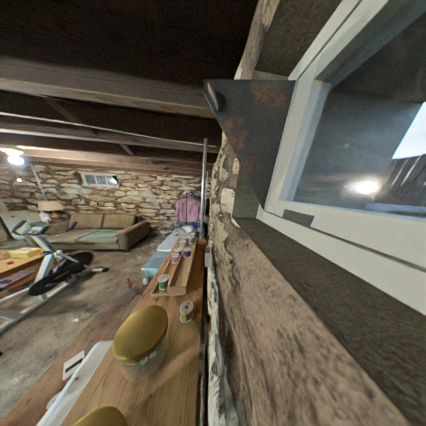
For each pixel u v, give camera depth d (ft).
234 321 0.661
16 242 7.409
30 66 1.081
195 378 0.589
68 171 7.519
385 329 0.206
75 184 7.816
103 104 2.196
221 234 1.084
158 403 0.514
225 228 1.010
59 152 4.515
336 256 0.398
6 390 2.227
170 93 1.244
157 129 2.444
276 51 0.606
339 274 0.347
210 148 2.668
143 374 0.591
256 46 0.623
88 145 3.475
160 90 1.228
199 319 0.858
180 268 1.224
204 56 1.169
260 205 0.996
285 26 0.515
